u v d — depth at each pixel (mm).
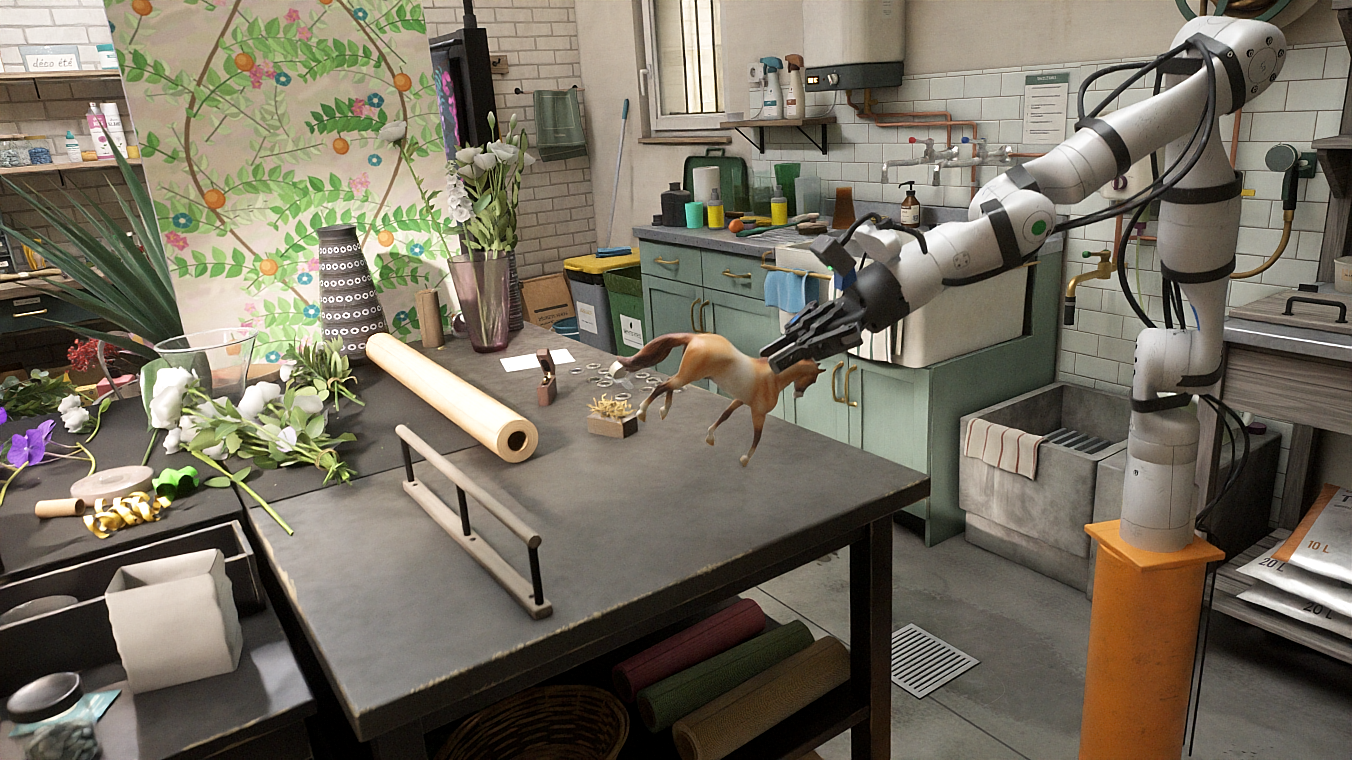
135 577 1042
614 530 1129
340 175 2036
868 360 2799
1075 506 2419
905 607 2480
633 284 4052
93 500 1298
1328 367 1781
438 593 1008
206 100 1859
